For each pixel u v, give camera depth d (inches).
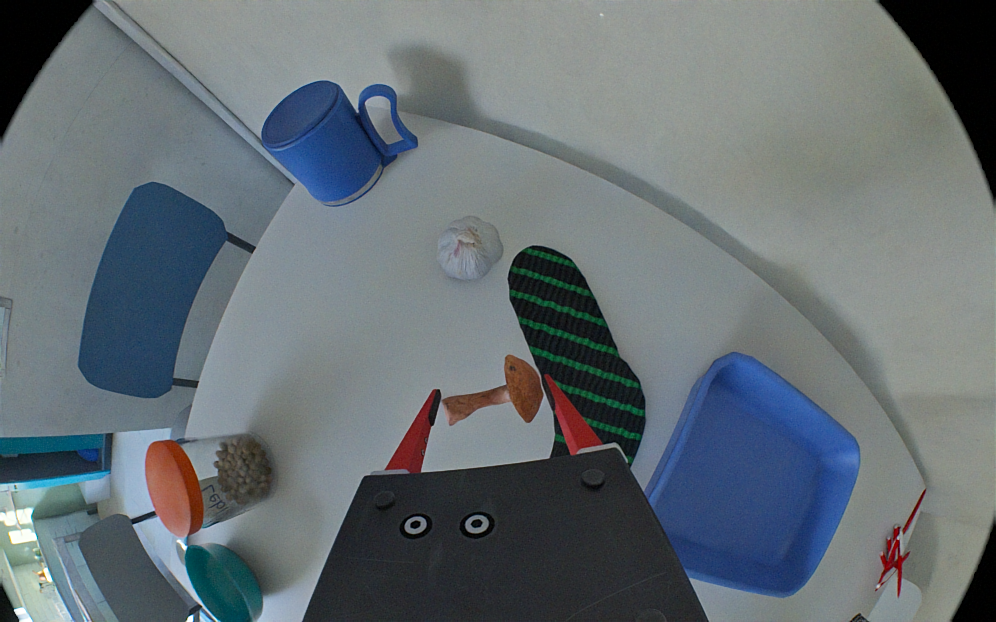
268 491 9.86
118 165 11.17
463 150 10.59
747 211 8.12
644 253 9.68
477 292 10.10
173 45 6.84
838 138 3.22
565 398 5.89
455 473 3.44
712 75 4.60
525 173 10.28
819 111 3.11
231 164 23.46
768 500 8.42
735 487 8.66
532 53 6.95
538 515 2.70
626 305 9.62
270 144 7.01
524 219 10.15
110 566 12.03
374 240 10.62
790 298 10.03
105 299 11.06
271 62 10.18
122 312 12.62
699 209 9.75
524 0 4.97
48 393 10.11
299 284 10.81
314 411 10.36
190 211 14.41
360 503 3.10
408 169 10.74
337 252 10.74
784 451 8.50
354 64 9.83
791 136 4.45
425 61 8.81
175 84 11.46
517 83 8.55
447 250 8.78
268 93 13.70
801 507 8.12
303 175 8.68
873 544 6.89
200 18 5.16
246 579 8.86
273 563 10.14
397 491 3.25
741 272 9.26
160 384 16.58
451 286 10.20
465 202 10.40
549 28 5.73
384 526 2.77
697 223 10.52
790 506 8.23
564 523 2.56
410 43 7.95
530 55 7.06
